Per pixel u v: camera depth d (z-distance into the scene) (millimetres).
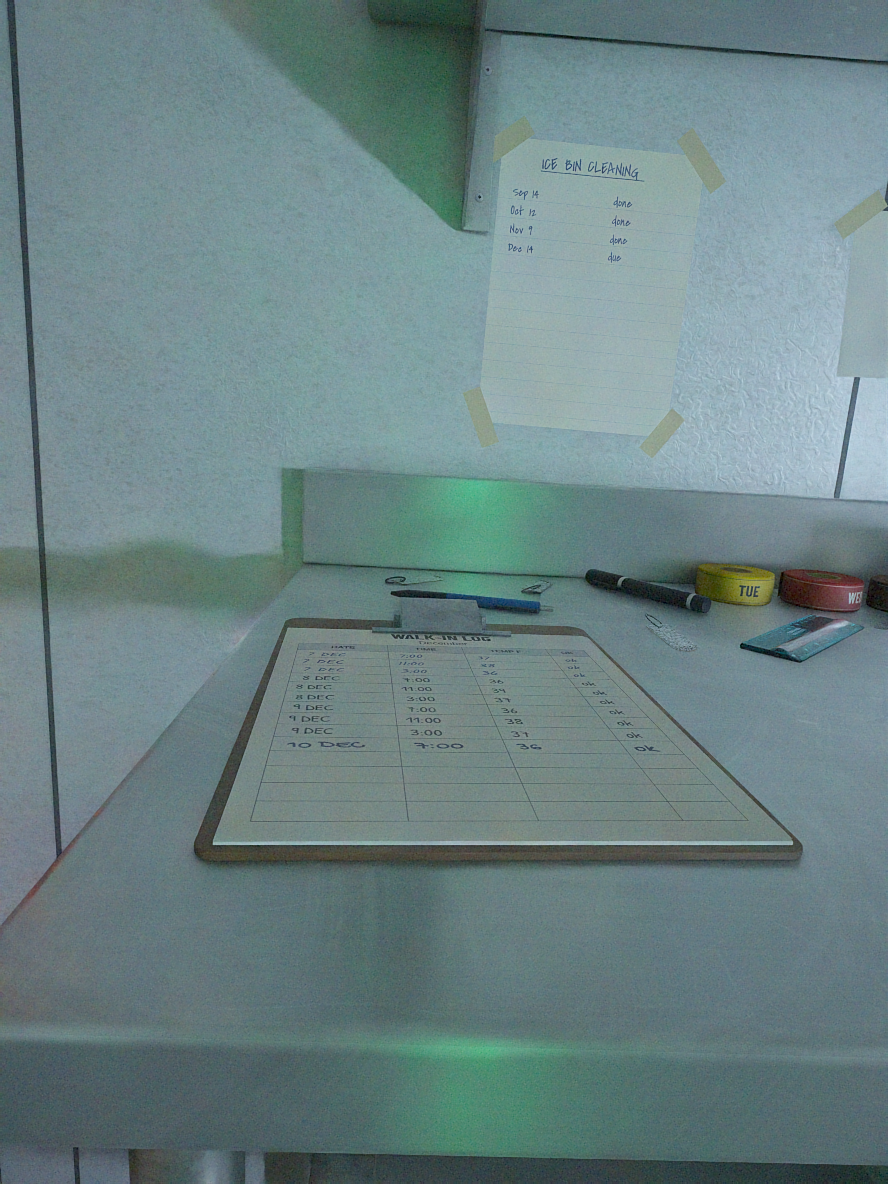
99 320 755
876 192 744
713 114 729
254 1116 194
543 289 755
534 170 731
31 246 738
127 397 772
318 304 757
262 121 720
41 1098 191
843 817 317
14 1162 976
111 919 227
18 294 748
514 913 241
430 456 793
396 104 720
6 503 793
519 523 785
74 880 245
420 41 709
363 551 787
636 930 237
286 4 699
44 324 754
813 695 471
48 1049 188
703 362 780
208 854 259
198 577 814
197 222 738
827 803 329
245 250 744
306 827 275
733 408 791
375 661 469
